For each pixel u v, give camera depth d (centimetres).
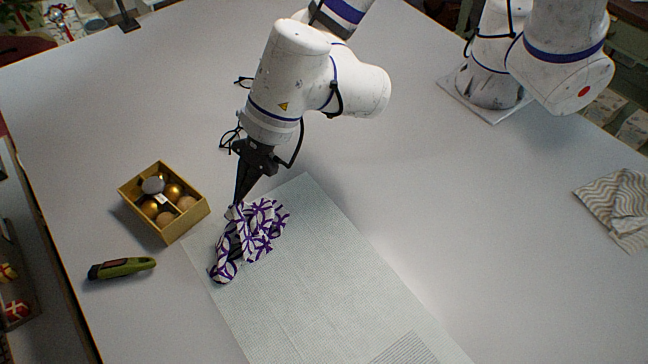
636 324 86.8
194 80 133.0
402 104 125.3
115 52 141.9
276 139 76.2
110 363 84.0
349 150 115.3
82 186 109.6
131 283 93.8
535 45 91.0
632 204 101.8
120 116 124.3
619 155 112.7
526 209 103.4
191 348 85.5
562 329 86.5
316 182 109.2
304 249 98.0
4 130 199.2
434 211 103.5
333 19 81.5
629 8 165.4
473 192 106.6
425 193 106.6
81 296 92.3
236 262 94.4
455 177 109.4
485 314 88.5
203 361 84.0
